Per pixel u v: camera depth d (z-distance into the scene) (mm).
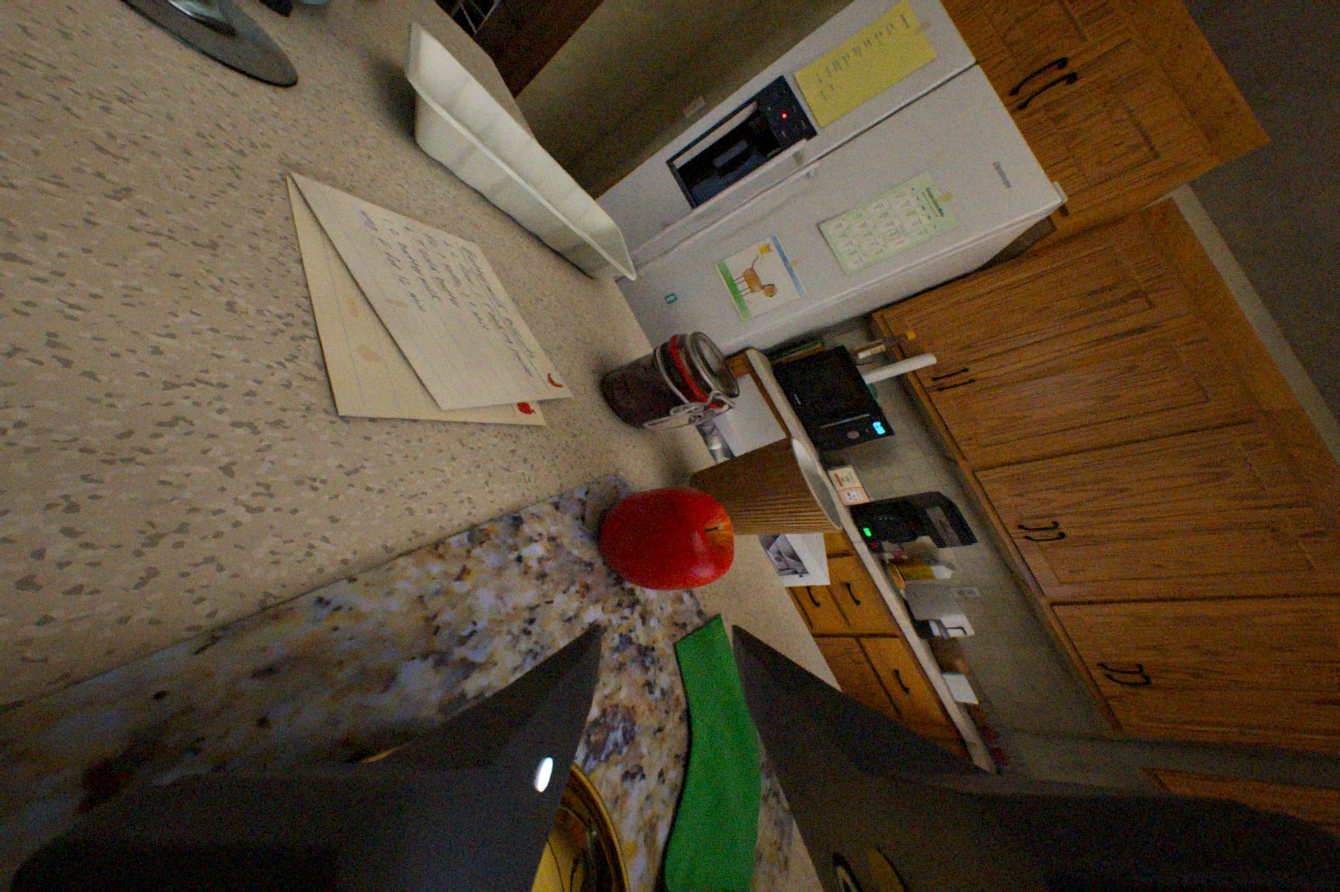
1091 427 1282
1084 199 1005
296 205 156
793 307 1178
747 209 1177
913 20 922
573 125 2023
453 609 132
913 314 1435
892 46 948
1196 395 1166
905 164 986
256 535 102
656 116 2003
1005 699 1839
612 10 1557
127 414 93
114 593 80
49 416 84
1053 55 981
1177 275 1143
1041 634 1718
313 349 136
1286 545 1148
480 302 222
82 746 69
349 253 164
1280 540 1151
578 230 310
